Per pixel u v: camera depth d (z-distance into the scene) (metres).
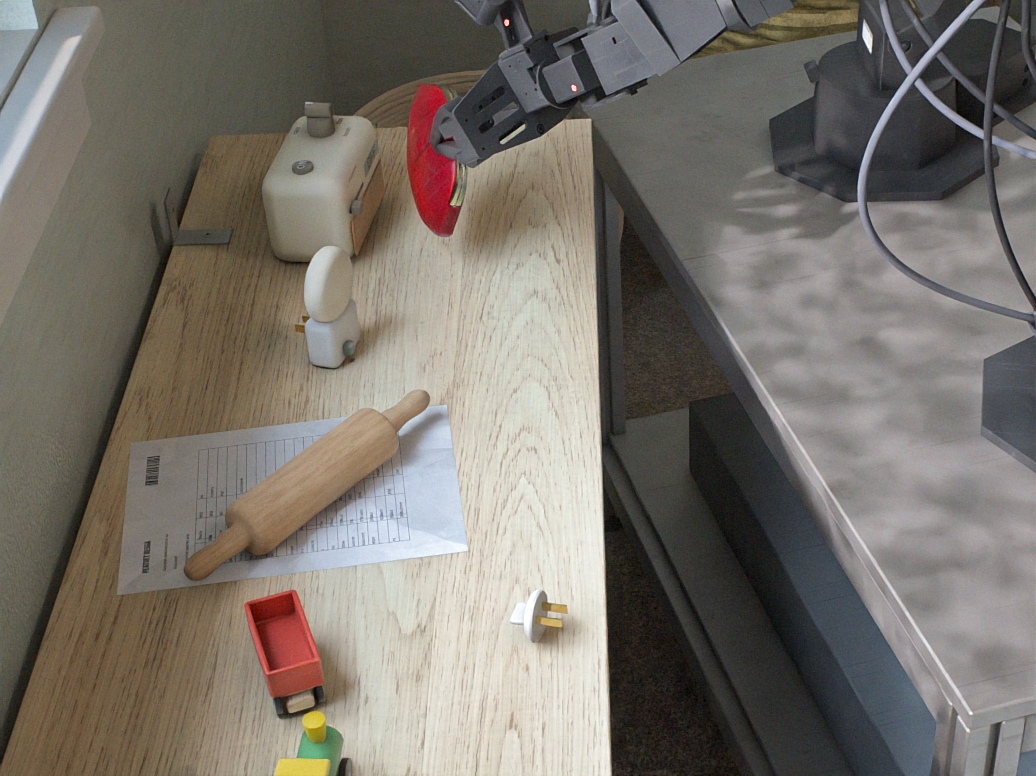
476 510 1.225
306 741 1.010
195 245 1.534
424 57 2.562
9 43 1.221
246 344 1.406
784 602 1.718
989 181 1.183
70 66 1.199
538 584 1.161
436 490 1.245
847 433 1.308
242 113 1.938
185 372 1.380
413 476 1.259
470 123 1.294
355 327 1.384
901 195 1.565
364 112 2.409
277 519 1.182
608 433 2.044
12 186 1.070
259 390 1.355
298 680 1.060
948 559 1.192
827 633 1.621
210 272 1.497
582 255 1.482
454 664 1.107
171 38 1.627
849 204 1.569
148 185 1.525
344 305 1.359
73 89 1.200
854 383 1.357
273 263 1.502
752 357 1.392
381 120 2.444
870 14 1.571
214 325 1.431
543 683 1.089
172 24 1.633
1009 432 1.283
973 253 1.493
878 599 1.206
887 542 1.209
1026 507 1.230
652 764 1.831
